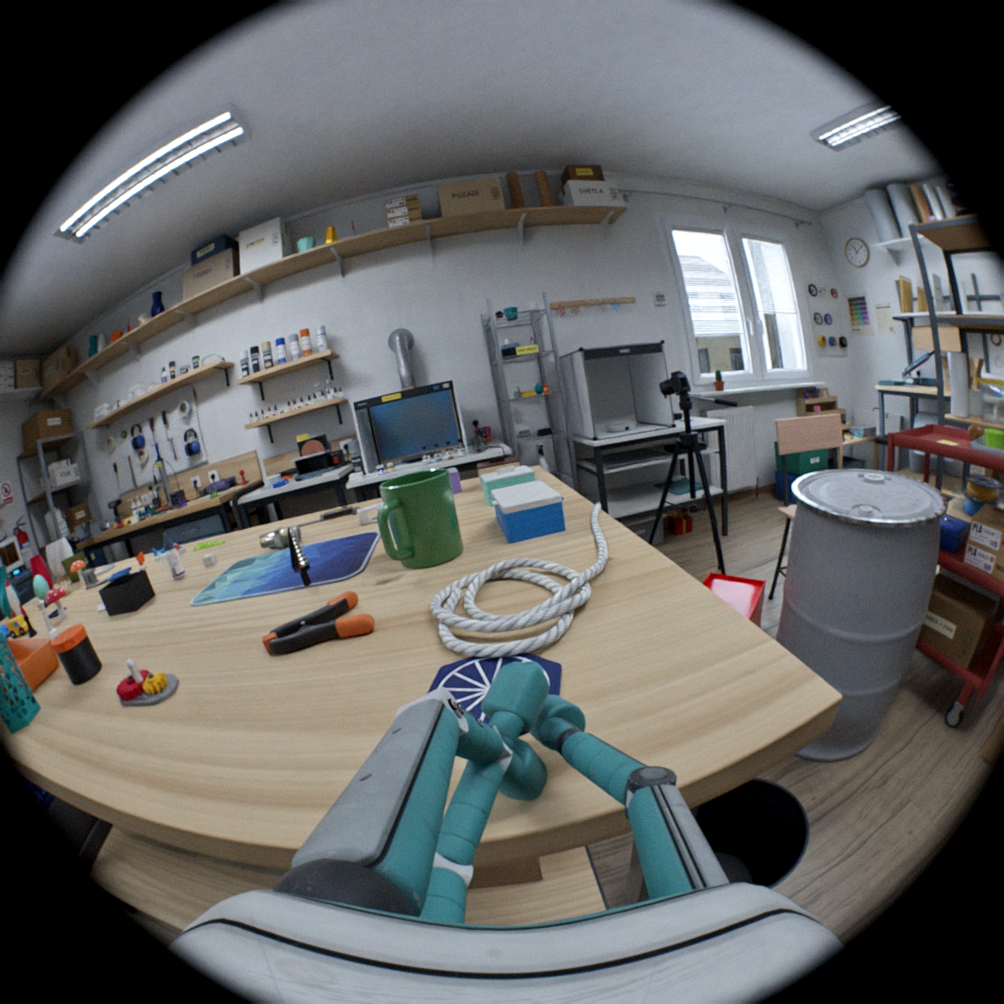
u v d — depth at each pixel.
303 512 2.573
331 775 0.172
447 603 0.337
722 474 2.288
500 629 0.280
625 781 0.097
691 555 2.254
